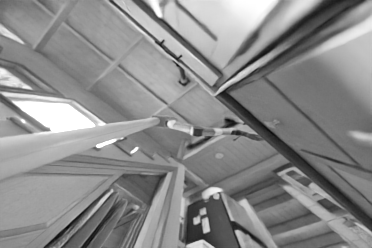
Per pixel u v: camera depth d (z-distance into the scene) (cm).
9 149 19.8
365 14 9.3
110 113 243.8
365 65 10.7
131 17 38.5
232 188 187.1
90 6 228.7
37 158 22.9
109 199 68.1
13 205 41.2
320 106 18.0
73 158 68.0
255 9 11.5
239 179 166.0
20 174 48.9
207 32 19.4
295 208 185.0
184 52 32.4
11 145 20.4
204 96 247.9
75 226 48.5
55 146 26.0
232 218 109.3
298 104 21.0
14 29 250.0
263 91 25.0
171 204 91.4
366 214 51.5
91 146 36.6
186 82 241.0
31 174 51.3
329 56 12.0
